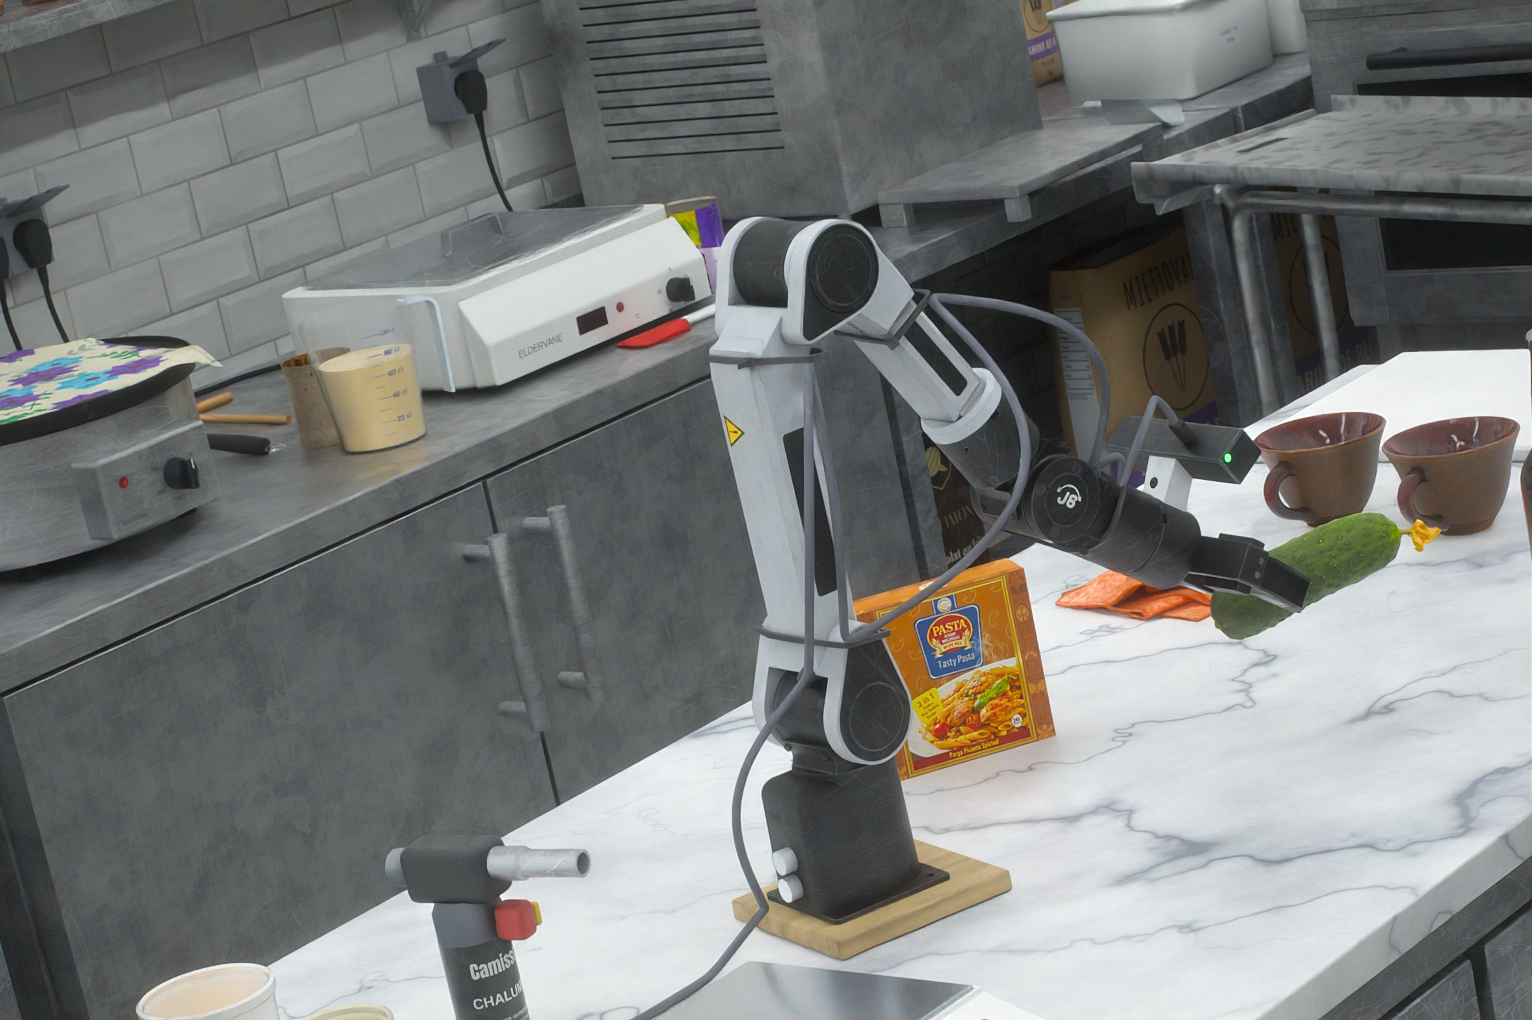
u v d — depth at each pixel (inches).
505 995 93.66
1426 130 188.09
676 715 178.34
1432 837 98.90
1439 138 185.53
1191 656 117.11
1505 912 100.03
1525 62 200.97
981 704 111.50
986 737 111.75
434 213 204.20
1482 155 179.63
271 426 179.60
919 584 111.50
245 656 158.55
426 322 177.19
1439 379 140.66
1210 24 216.58
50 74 184.93
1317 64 208.66
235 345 194.06
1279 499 125.64
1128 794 106.43
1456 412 135.82
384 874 164.71
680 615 178.38
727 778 114.53
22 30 169.76
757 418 97.31
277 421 179.64
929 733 111.18
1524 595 116.51
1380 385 141.49
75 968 152.39
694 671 179.20
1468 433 125.27
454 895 92.96
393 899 109.92
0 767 151.00
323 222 198.31
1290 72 218.26
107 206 187.72
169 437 159.58
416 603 165.74
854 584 187.75
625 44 201.14
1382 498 129.48
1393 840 99.23
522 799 170.88
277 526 160.14
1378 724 107.96
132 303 189.03
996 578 110.86
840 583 97.47
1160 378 228.47
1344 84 208.04
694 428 178.80
